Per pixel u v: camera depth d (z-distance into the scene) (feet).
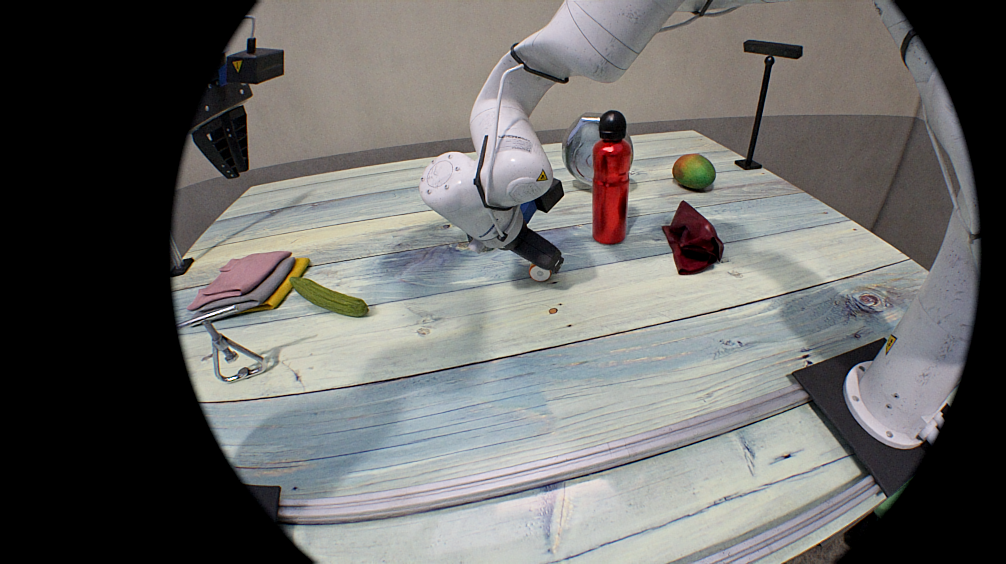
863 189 6.292
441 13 3.506
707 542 0.981
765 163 5.472
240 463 1.126
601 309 1.862
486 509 1.087
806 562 2.814
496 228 1.406
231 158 1.277
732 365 1.541
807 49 4.538
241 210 3.066
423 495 1.064
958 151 0.553
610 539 1.008
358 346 1.677
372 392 1.460
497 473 1.127
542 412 1.386
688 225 2.208
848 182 6.101
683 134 4.445
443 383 1.504
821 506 0.972
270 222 2.818
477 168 1.216
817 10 4.241
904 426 1.062
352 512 0.999
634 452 1.179
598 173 2.113
